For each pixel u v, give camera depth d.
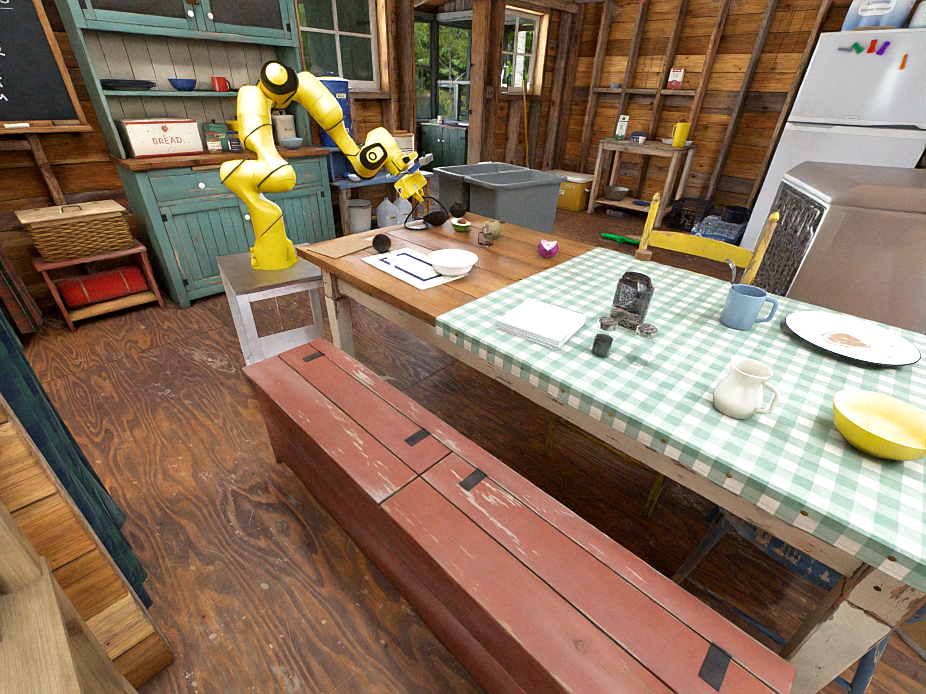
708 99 4.459
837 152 3.225
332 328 1.659
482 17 4.086
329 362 1.440
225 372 2.136
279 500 1.494
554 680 0.689
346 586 1.246
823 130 3.239
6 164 2.349
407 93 3.809
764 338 1.051
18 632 0.596
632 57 4.690
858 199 1.764
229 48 2.731
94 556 0.826
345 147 1.708
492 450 1.731
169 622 1.150
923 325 1.885
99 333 2.422
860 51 2.962
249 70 2.854
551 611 0.774
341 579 1.263
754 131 4.292
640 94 4.883
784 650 0.838
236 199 2.682
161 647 1.026
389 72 3.589
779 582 1.294
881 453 0.681
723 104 4.387
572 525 0.928
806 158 3.366
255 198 1.542
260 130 1.483
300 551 1.335
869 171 2.035
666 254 3.906
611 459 1.707
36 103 2.237
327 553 1.332
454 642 1.006
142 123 2.352
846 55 3.025
